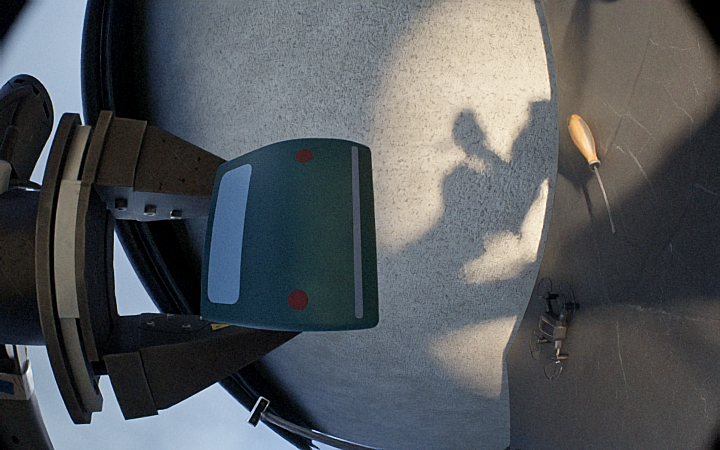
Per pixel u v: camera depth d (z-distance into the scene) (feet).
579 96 0.630
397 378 3.201
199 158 0.234
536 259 1.676
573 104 0.705
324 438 1.413
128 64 1.749
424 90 1.366
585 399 0.544
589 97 0.555
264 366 4.730
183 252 3.458
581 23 0.363
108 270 0.219
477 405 3.089
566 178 0.942
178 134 2.204
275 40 1.407
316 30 1.304
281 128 1.828
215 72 1.675
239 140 2.007
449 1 0.939
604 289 0.607
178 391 0.187
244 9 1.261
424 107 1.430
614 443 0.250
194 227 2.959
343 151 0.174
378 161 1.742
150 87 1.949
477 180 1.565
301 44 1.392
